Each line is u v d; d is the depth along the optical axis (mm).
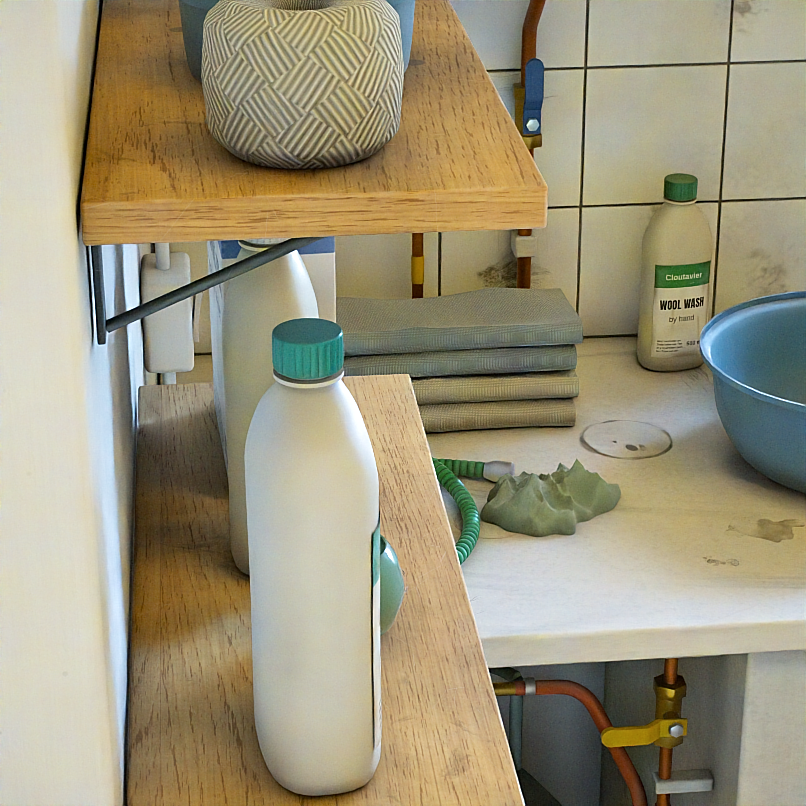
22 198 845
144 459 1399
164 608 1218
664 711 1879
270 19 879
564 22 2116
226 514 1326
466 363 2025
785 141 2193
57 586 919
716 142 2185
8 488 897
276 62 877
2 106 828
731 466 1974
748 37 2142
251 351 1182
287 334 985
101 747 956
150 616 1209
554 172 2181
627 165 2186
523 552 1821
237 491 1227
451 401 2041
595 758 2497
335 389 992
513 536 1848
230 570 1259
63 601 922
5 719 944
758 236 2234
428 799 1043
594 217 2206
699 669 1958
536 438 2032
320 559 984
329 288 1295
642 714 2232
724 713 1868
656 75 2149
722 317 2024
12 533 906
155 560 1271
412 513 1326
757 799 1837
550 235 2209
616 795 2401
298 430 978
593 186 2191
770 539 1841
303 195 878
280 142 892
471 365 2027
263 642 1026
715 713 1902
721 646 1714
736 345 2032
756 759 1819
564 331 2018
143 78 1042
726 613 1723
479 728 1101
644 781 2238
